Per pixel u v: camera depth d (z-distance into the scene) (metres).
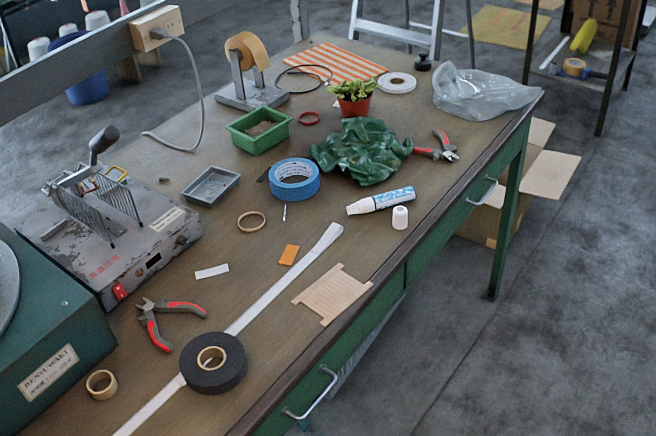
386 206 1.133
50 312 0.814
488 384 1.716
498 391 1.695
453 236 2.217
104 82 3.226
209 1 1.432
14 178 2.702
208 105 1.500
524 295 1.972
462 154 1.269
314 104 1.468
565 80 2.626
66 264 0.990
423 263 1.194
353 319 0.959
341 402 1.704
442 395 1.700
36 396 0.801
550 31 3.614
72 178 1.015
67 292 0.843
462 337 1.857
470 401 1.677
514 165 1.635
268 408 0.827
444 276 2.064
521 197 2.069
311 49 1.711
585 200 2.330
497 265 1.904
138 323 0.957
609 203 2.307
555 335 1.833
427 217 1.119
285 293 0.993
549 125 2.188
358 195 1.182
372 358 1.818
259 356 0.896
